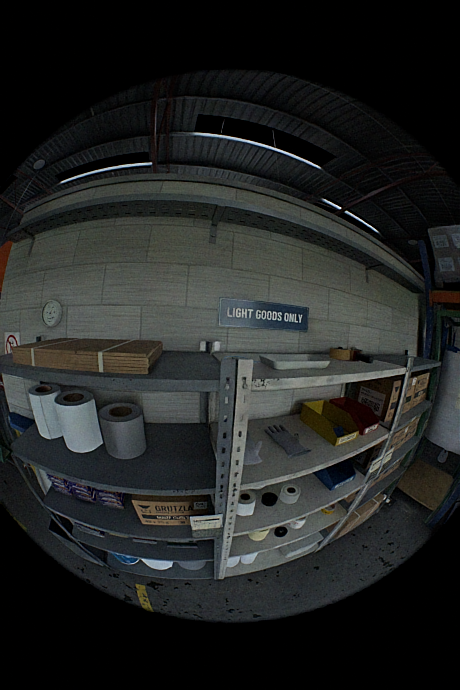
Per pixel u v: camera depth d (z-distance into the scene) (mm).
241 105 1353
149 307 796
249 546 661
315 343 1029
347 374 549
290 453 645
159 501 524
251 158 3501
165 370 492
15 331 586
